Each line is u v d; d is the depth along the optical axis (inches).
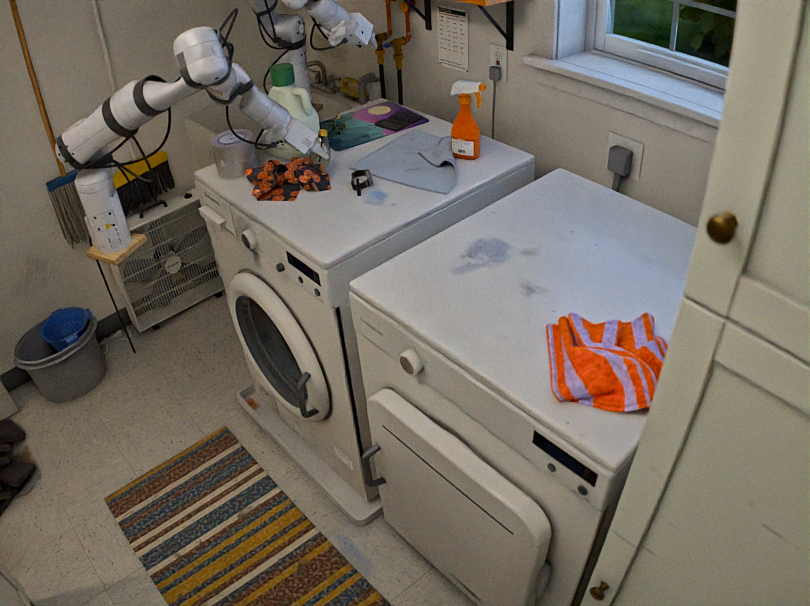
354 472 77.18
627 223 58.74
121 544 76.55
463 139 68.26
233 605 69.79
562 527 45.93
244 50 103.29
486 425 47.11
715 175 22.33
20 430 91.02
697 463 30.16
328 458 83.02
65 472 85.96
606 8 66.37
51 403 97.22
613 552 39.01
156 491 83.18
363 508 80.29
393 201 63.53
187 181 107.85
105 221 56.33
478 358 45.99
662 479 32.32
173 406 96.02
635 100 62.83
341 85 103.27
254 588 71.62
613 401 41.56
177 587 71.59
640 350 42.83
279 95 68.28
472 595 67.42
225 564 74.26
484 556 53.91
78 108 88.23
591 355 42.74
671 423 30.04
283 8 104.20
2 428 89.34
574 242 56.69
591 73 64.70
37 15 76.83
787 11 17.04
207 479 84.72
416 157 70.51
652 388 40.44
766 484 26.96
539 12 66.37
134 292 104.45
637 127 64.90
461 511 53.01
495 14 72.00
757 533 28.61
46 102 84.14
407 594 70.65
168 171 101.48
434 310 50.44
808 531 25.79
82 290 102.64
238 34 101.02
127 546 76.33
